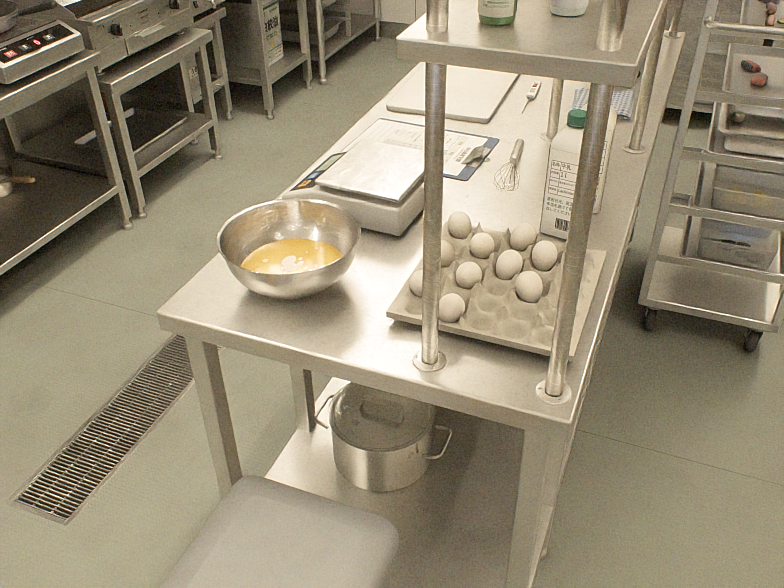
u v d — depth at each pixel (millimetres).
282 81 4272
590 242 1410
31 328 2506
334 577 1128
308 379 1760
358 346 1179
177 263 2804
